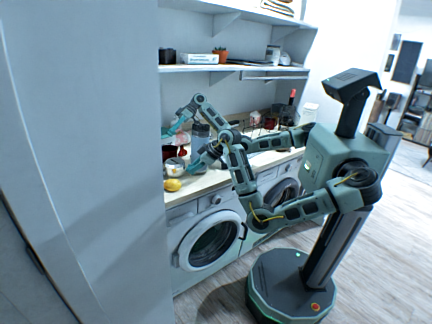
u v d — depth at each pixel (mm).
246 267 1599
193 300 1352
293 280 1235
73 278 554
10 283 463
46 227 453
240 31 1505
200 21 1299
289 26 1542
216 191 1113
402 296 1326
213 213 1203
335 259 1030
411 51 4052
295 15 1478
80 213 510
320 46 1581
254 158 1252
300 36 1678
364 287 1421
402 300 1299
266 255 1404
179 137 1318
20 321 527
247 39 1573
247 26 1521
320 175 785
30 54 327
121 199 566
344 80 672
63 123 409
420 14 3566
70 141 431
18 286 480
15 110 336
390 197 2448
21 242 447
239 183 755
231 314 1275
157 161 585
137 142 526
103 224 564
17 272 465
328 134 804
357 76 643
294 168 1543
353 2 1297
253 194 724
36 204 421
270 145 1053
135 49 430
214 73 1470
